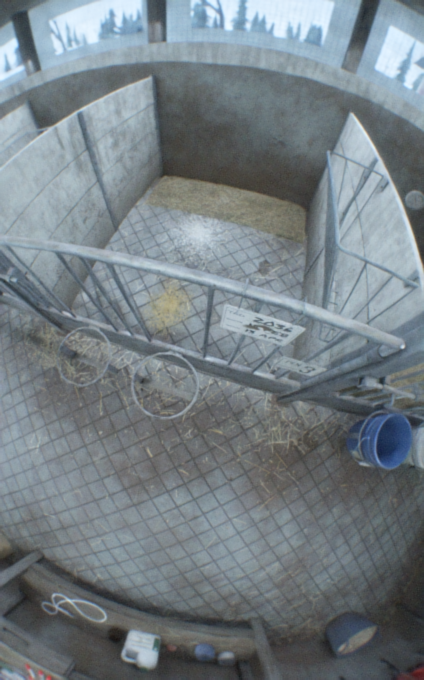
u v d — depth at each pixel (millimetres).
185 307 1522
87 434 1228
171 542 1039
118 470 1172
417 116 694
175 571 965
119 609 697
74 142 833
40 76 853
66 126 720
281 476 1201
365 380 572
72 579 857
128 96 956
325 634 690
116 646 513
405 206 1413
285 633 739
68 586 721
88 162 1017
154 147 1596
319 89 878
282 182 1751
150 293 1546
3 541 835
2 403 1232
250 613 840
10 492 1029
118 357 1393
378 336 426
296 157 1476
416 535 982
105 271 1594
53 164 793
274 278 1631
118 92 860
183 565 985
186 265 1632
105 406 1291
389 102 726
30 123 1300
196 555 1015
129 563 963
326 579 927
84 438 1218
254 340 1469
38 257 981
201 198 1816
